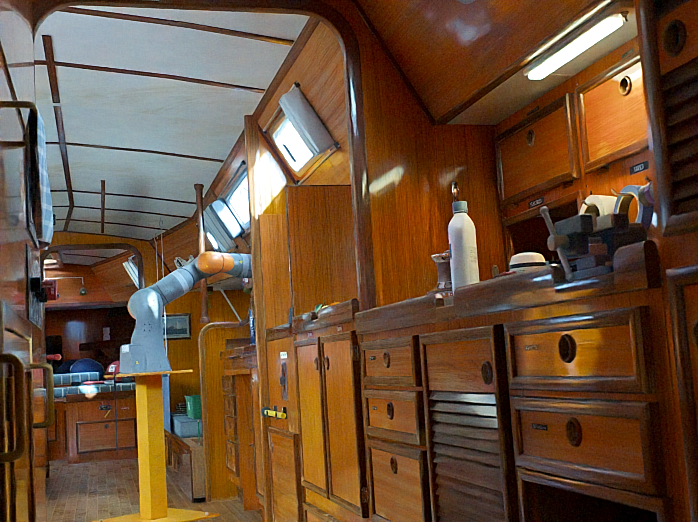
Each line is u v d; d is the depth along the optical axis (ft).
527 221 8.709
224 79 11.791
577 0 5.988
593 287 4.251
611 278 4.101
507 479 5.242
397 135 8.513
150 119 13.811
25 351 5.312
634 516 5.336
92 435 27.101
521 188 8.178
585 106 7.079
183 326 24.982
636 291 4.020
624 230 4.293
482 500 5.672
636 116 6.424
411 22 7.943
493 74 7.326
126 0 7.966
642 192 5.544
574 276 4.207
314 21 9.571
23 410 3.372
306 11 8.408
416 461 6.781
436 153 8.595
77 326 33.688
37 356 6.859
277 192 13.221
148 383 15.718
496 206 8.693
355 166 8.339
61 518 16.566
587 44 6.340
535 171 7.909
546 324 4.707
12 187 5.202
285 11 8.388
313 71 10.409
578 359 4.451
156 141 15.077
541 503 5.192
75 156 16.299
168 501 17.864
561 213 8.592
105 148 15.590
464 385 5.846
